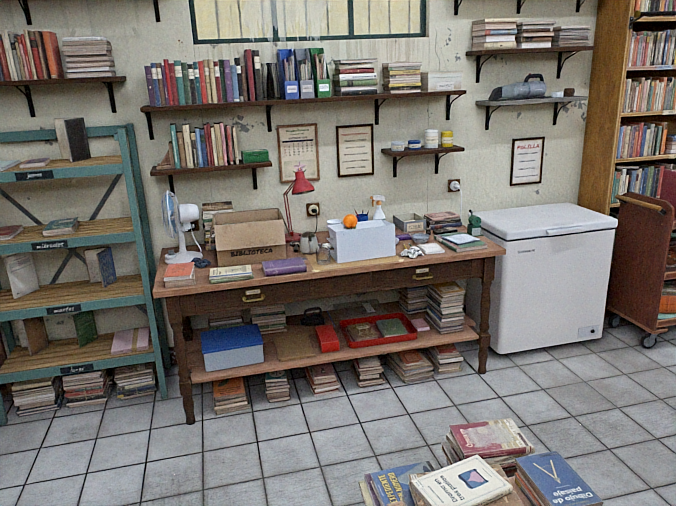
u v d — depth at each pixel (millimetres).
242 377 3312
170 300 2816
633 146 3718
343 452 2796
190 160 3157
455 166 3769
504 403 3141
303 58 3300
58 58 2953
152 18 3067
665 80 3623
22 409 3214
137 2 3026
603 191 3798
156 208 3385
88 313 3363
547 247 3418
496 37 3363
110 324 3537
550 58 3693
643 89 3605
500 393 3238
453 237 3310
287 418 3090
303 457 2773
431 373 3418
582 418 2981
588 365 3493
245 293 2921
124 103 3164
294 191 3189
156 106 3017
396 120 3573
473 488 1326
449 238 3279
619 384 3276
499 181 3883
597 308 3658
